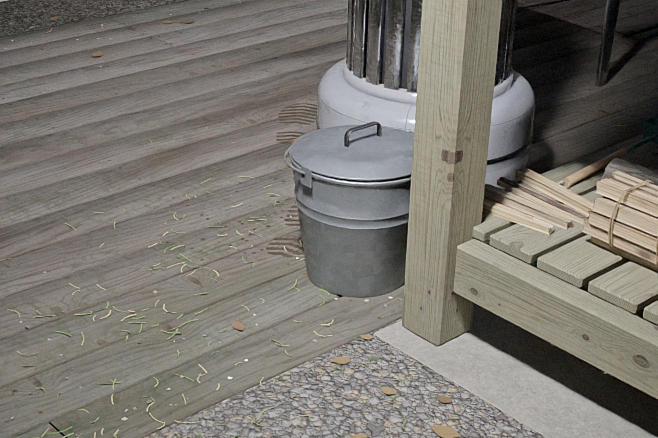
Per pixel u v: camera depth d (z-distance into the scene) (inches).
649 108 119.67
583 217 75.88
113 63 127.44
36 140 107.18
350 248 80.37
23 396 70.84
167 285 83.64
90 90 119.53
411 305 77.82
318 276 83.28
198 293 82.74
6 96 117.25
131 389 71.79
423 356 76.03
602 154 86.62
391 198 78.47
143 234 90.76
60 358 74.72
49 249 88.06
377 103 91.82
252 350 76.18
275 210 95.33
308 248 82.97
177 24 141.23
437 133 71.37
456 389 72.90
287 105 117.33
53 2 148.39
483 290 73.61
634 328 65.71
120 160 103.61
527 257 72.11
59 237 89.87
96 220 92.70
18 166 102.09
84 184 98.80
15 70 124.47
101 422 68.66
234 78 124.18
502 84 93.77
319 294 83.11
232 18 144.65
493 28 69.26
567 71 129.59
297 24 142.73
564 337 69.48
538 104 119.76
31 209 94.16
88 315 79.59
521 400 71.85
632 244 70.26
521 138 94.53
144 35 136.87
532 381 73.78
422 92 71.36
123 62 127.84
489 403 71.64
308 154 79.90
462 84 69.12
